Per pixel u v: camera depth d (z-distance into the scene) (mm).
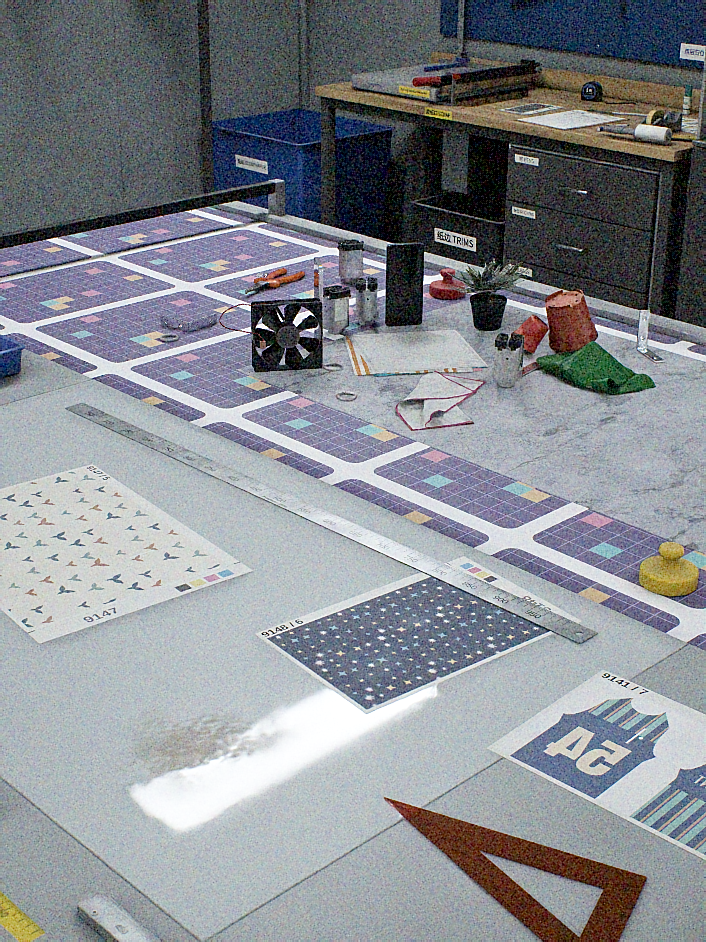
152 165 5978
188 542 1900
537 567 1842
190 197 3316
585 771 1443
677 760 1461
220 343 2636
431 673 1609
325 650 1652
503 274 2726
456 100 5147
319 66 6319
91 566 1837
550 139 4700
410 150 6062
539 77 5422
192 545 1892
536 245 4852
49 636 1677
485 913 1253
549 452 2182
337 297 2647
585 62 5301
